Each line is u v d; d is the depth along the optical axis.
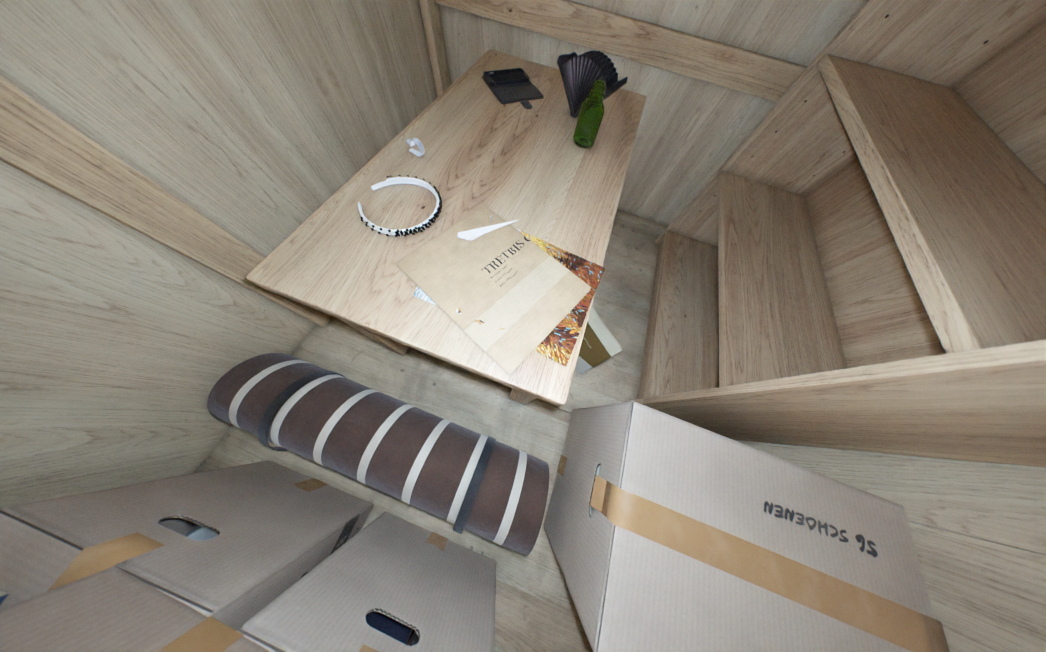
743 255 0.586
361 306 0.344
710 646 0.283
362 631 0.301
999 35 0.422
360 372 0.715
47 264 0.328
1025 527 0.302
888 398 0.281
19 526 0.272
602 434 0.459
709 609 0.297
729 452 0.375
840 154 0.615
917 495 0.384
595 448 0.467
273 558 0.347
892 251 0.479
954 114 0.423
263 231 0.546
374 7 0.600
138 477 0.492
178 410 0.515
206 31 0.382
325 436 0.474
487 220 0.428
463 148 0.515
